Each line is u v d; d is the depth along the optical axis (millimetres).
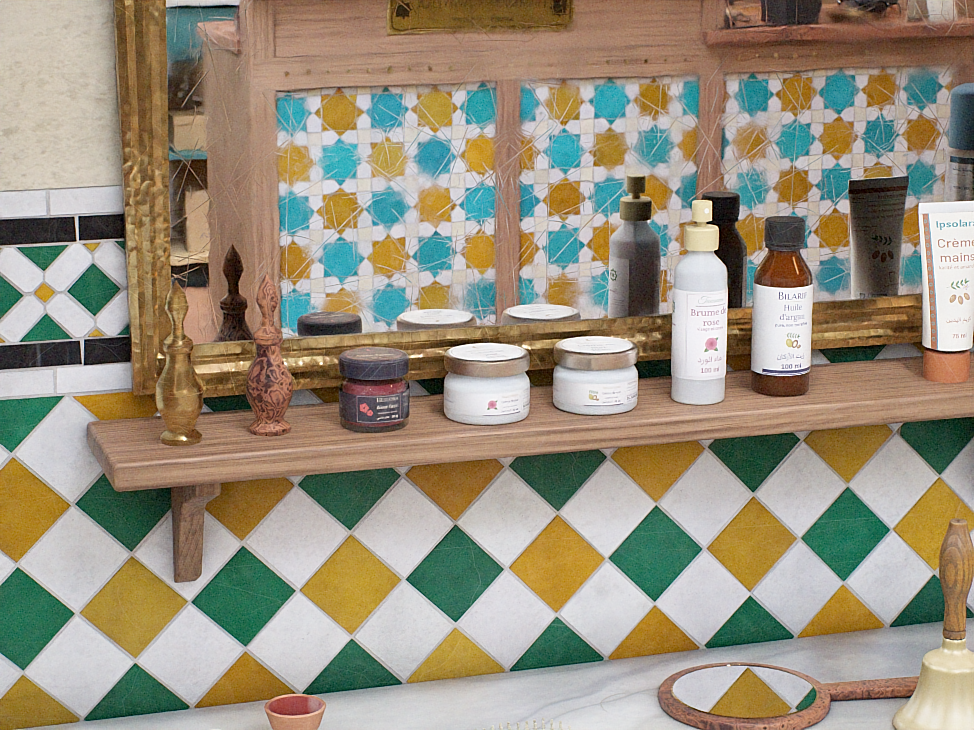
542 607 1847
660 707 1774
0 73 1627
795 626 1922
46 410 1689
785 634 1921
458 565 1817
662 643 1888
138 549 1735
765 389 1767
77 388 1693
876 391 1783
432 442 1652
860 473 1909
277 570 1773
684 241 1730
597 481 1838
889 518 1927
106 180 1667
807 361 1768
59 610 1726
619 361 1705
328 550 1781
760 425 1729
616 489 1844
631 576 1865
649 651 1886
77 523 1715
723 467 1871
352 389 1662
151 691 1761
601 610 1864
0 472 1689
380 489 1783
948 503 1942
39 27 1629
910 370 1848
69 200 1661
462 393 1682
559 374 1720
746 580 1899
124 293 1688
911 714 1721
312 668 1798
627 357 1709
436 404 1744
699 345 1729
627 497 1849
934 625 1951
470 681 1826
